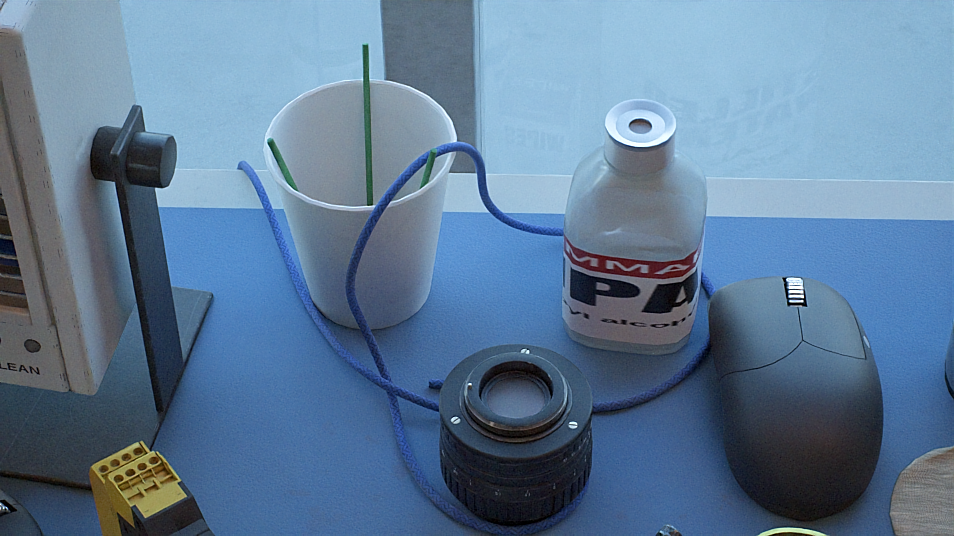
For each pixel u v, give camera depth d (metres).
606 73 2.292
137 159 0.879
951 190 1.084
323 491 0.957
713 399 0.991
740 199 1.080
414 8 1.191
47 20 0.816
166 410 0.985
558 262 1.049
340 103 1.006
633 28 2.340
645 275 0.969
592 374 1.001
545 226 1.053
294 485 0.959
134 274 0.919
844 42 2.323
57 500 0.955
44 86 0.822
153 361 0.958
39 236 0.867
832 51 2.313
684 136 2.226
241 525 0.945
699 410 0.987
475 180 1.091
